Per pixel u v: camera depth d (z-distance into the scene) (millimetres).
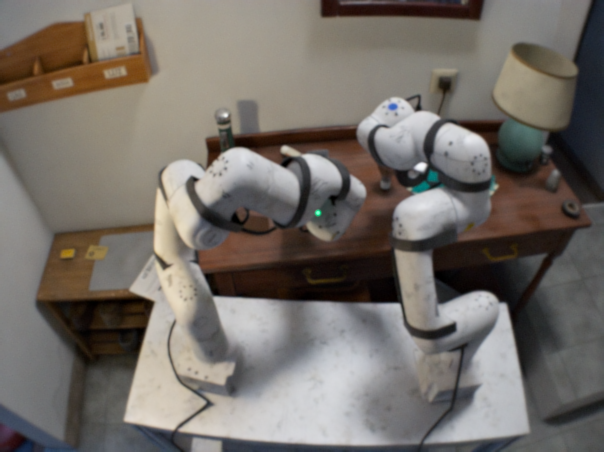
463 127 1329
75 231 1483
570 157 2521
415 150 718
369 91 1235
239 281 1085
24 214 1291
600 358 1377
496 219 1078
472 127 1332
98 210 1443
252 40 1079
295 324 996
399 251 662
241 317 1010
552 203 1116
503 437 778
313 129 1286
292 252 1018
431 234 634
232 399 866
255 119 1263
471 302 697
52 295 1279
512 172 1211
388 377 895
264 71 1152
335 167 697
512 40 1131
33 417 1128
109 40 990
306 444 800
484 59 1178
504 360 902
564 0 1027
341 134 1305
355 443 793
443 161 647
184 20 1009
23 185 1294
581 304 1562
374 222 1079
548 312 1551
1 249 1124
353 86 1217
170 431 834
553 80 931
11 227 1197
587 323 1495
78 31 962
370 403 854
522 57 1101
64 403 1360
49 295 1279
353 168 1226
